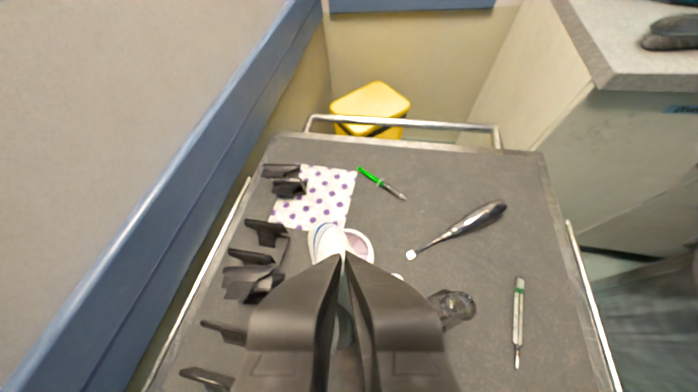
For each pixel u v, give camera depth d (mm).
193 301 392
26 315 248
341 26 991
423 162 480
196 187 422
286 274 391
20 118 227
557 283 339
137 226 328
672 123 487
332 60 1128
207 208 455
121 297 320
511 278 349
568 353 297
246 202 487
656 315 631
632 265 1033
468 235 391
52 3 237
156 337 406
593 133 545
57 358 262
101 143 292
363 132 960
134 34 312
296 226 434
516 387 286
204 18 415
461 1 817
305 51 859
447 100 1173
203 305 379
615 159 592
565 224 408
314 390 64
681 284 593
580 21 517
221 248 438
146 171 352
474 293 345
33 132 236
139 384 386
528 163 451
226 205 541
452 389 54
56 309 271
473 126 536
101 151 293
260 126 597
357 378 308
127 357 339
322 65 1062
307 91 929
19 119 226
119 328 322
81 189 279
